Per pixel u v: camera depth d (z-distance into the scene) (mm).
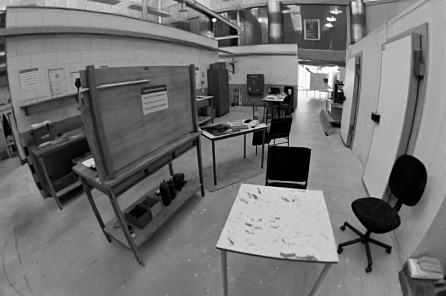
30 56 1674
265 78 8410
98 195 2370
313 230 884
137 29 3473
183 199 2020
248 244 845
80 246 1464
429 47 912
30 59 1686
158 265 1403
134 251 1314
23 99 1715
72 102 2507
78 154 2725
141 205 1706
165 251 1561
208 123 6160
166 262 1441
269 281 1243
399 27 1373
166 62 4557
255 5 9297
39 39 1726
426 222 884
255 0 9278
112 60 3099
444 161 801
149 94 1385
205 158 3565
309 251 759
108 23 2792
